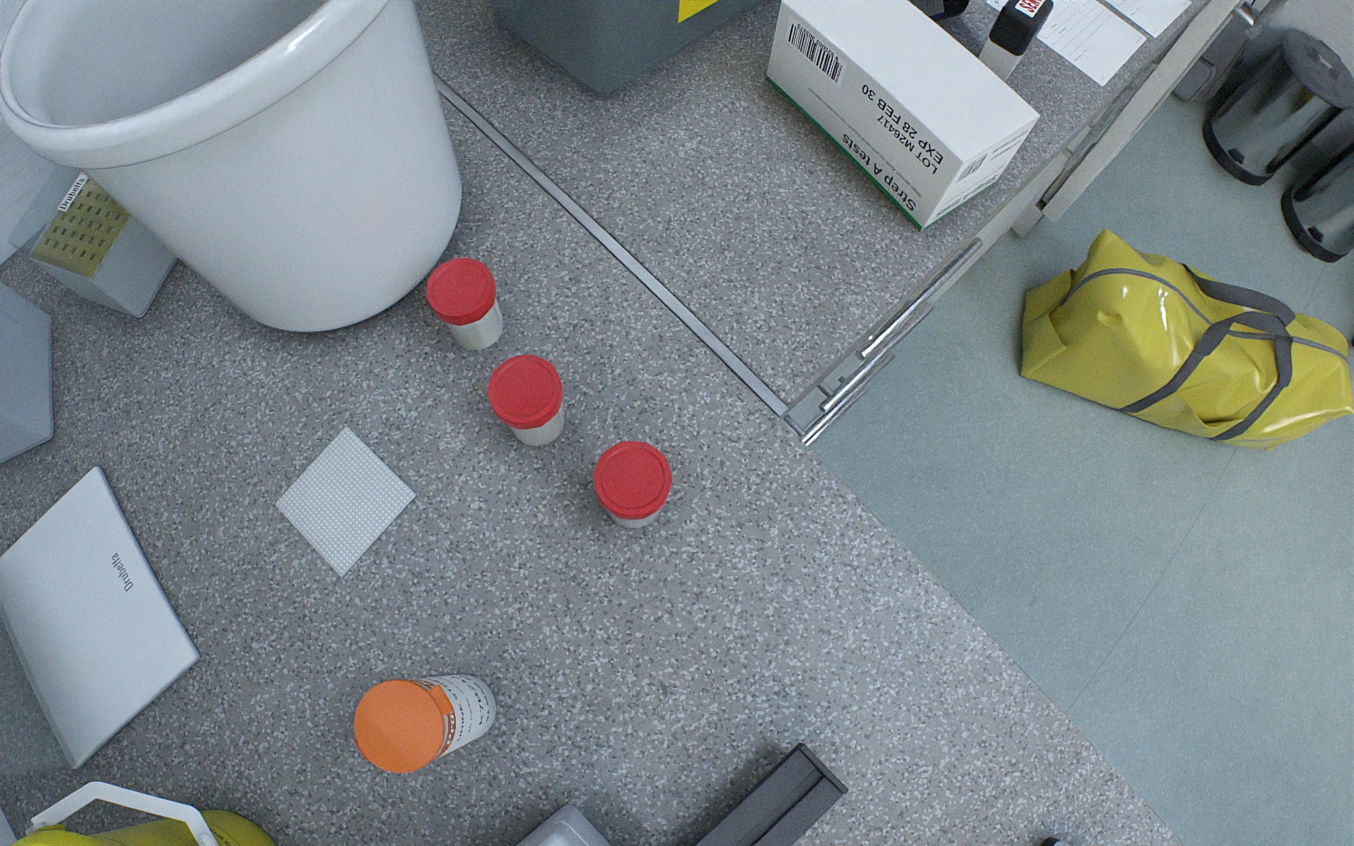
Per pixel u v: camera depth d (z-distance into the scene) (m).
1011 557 1.349
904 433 1.435
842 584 0.435
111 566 0.412
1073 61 0.614
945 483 1.400
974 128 0.455
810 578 0.436
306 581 0.424
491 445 0.460
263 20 0.416
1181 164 1.755
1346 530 1.375
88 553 0.414
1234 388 1.228
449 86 0.571
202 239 0.336
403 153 0.378
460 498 0.447
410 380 0.474
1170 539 1.365
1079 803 0.385
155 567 0.422
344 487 0.444
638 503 0.392
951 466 1.413
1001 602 1.317
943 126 0.454
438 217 0.456
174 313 0.489
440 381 0.475
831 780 0.362
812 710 0.407
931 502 1.386
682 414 0.471
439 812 0.379
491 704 0.390
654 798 0.387
